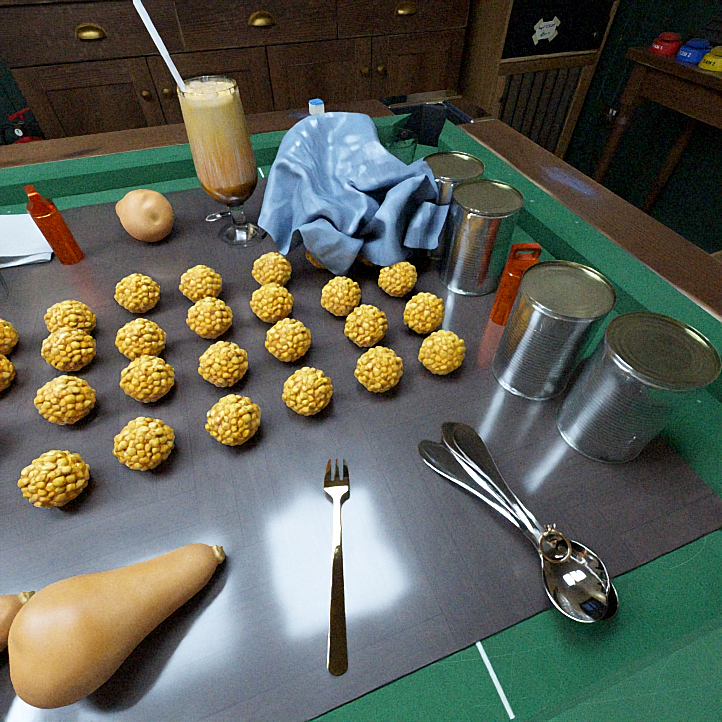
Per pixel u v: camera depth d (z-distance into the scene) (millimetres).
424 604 293
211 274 479
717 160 1697
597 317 326
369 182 476
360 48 1715
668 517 333
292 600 294
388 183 476
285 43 1632
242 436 357
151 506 339
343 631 281
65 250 538
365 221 484
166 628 283
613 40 1968
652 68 1401
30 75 1433
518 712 256
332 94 1808
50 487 314
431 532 325
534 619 289
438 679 267
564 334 341
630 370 292
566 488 349
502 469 360
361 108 830
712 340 410
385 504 340
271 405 404
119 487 349
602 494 346
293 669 269
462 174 492
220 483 352
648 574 308
